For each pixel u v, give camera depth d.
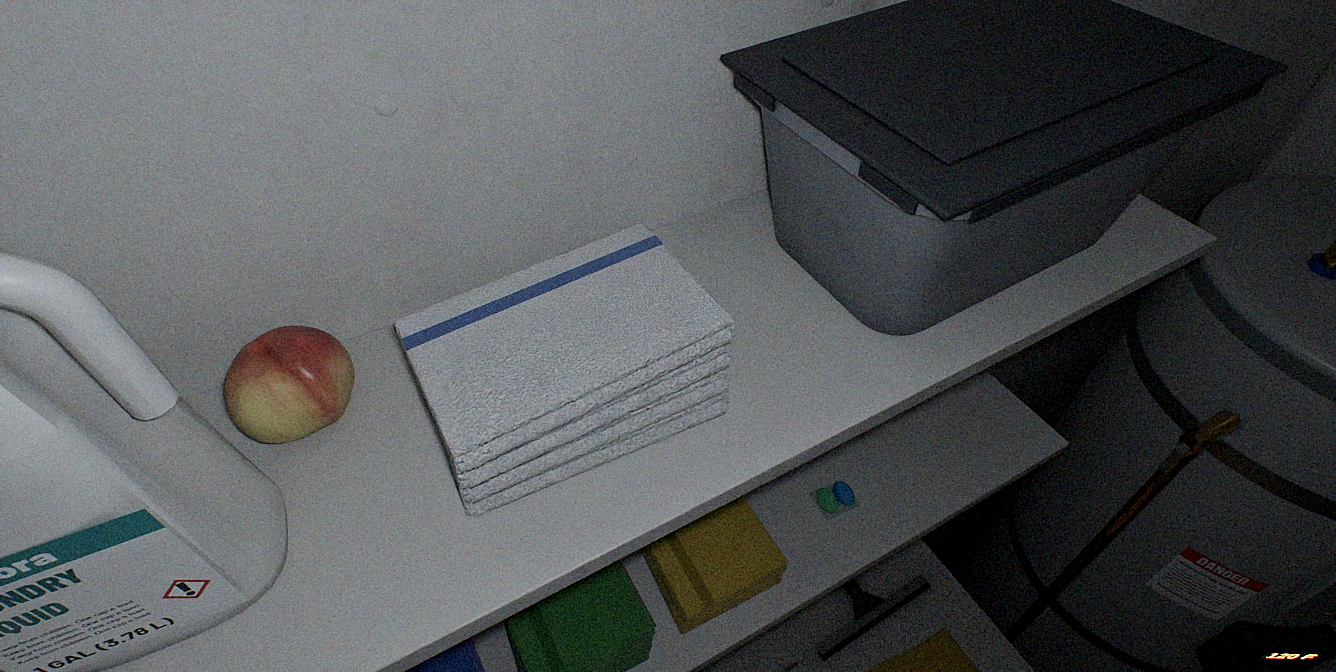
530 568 0.427
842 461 0.855
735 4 0.547
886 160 0.426
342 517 0.457
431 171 0.513
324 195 0.485
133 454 0.340
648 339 0.442
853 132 0.450
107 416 0.338
